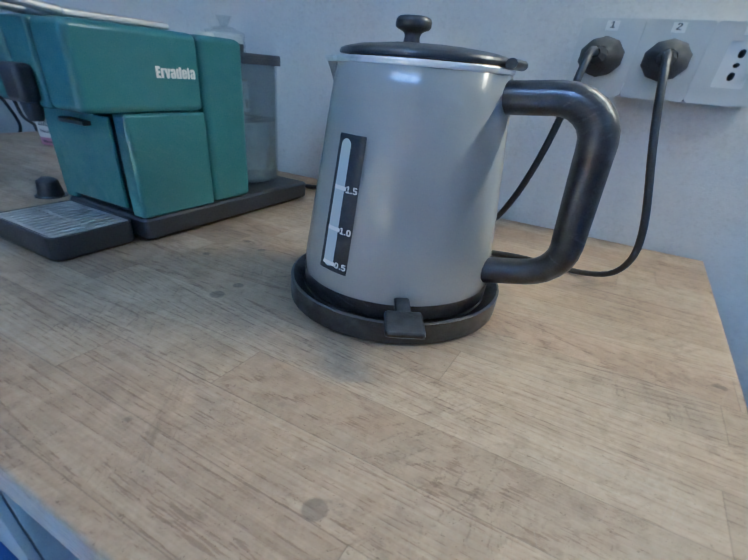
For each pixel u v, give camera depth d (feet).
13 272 1.219
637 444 0.807
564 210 0.931
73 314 1.051
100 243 1.373
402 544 0.600
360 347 1.020
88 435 0.726
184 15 2.538
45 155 2.532
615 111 0.823
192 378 0.876
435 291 1.014
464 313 1.123
